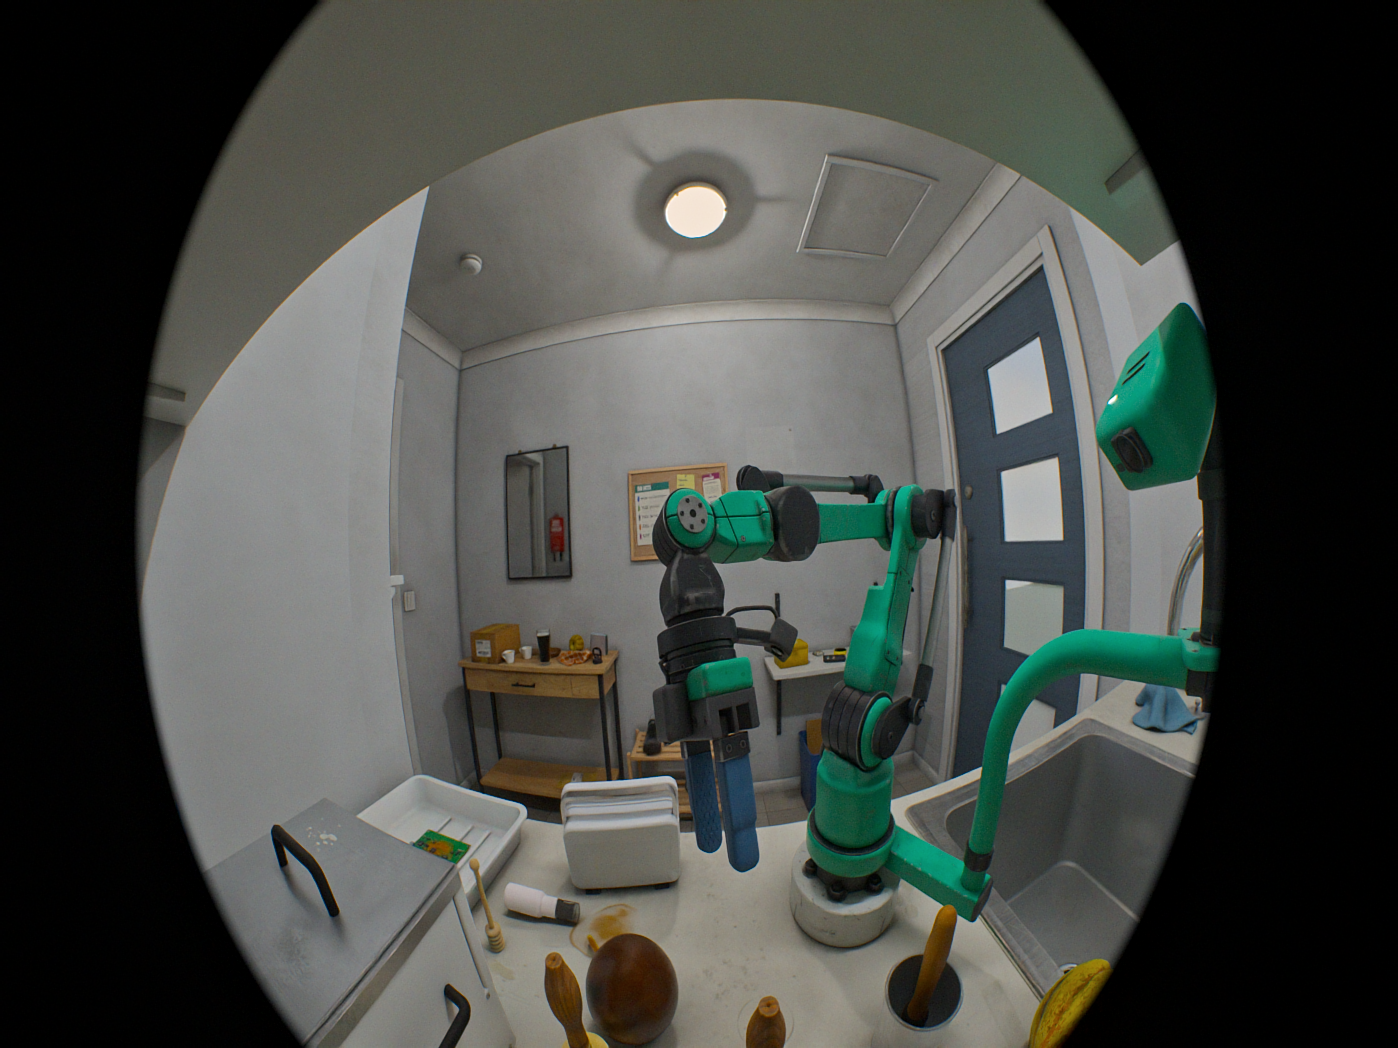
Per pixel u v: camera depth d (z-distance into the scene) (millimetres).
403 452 1687
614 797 403
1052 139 70
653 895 395
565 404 2163
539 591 2151
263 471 292
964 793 437
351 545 483
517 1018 212
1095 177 69
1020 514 1147
